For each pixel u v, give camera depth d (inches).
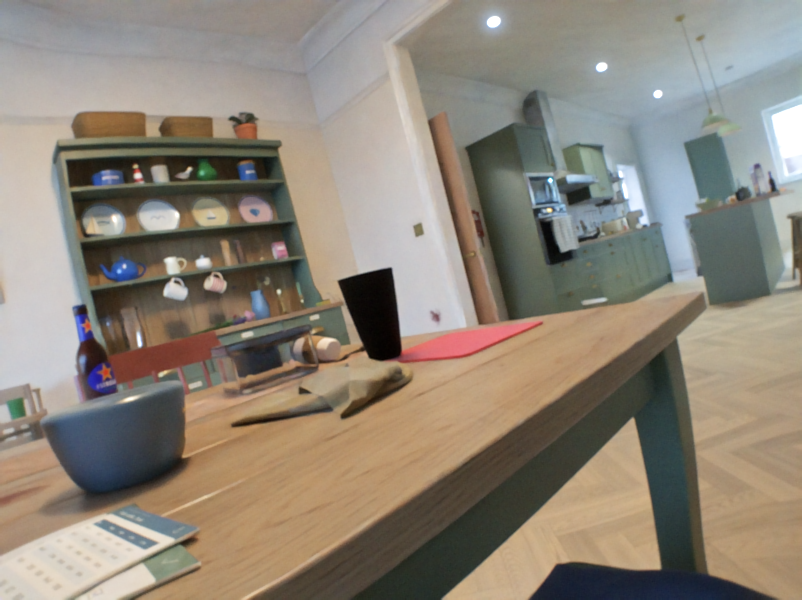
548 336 23.96
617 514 56.89
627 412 22.16
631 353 17.37
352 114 137.13
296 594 7.49
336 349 37.63
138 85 112.51
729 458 60.41
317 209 142.64
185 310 111.12
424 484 9.80
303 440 15.75
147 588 7.62
